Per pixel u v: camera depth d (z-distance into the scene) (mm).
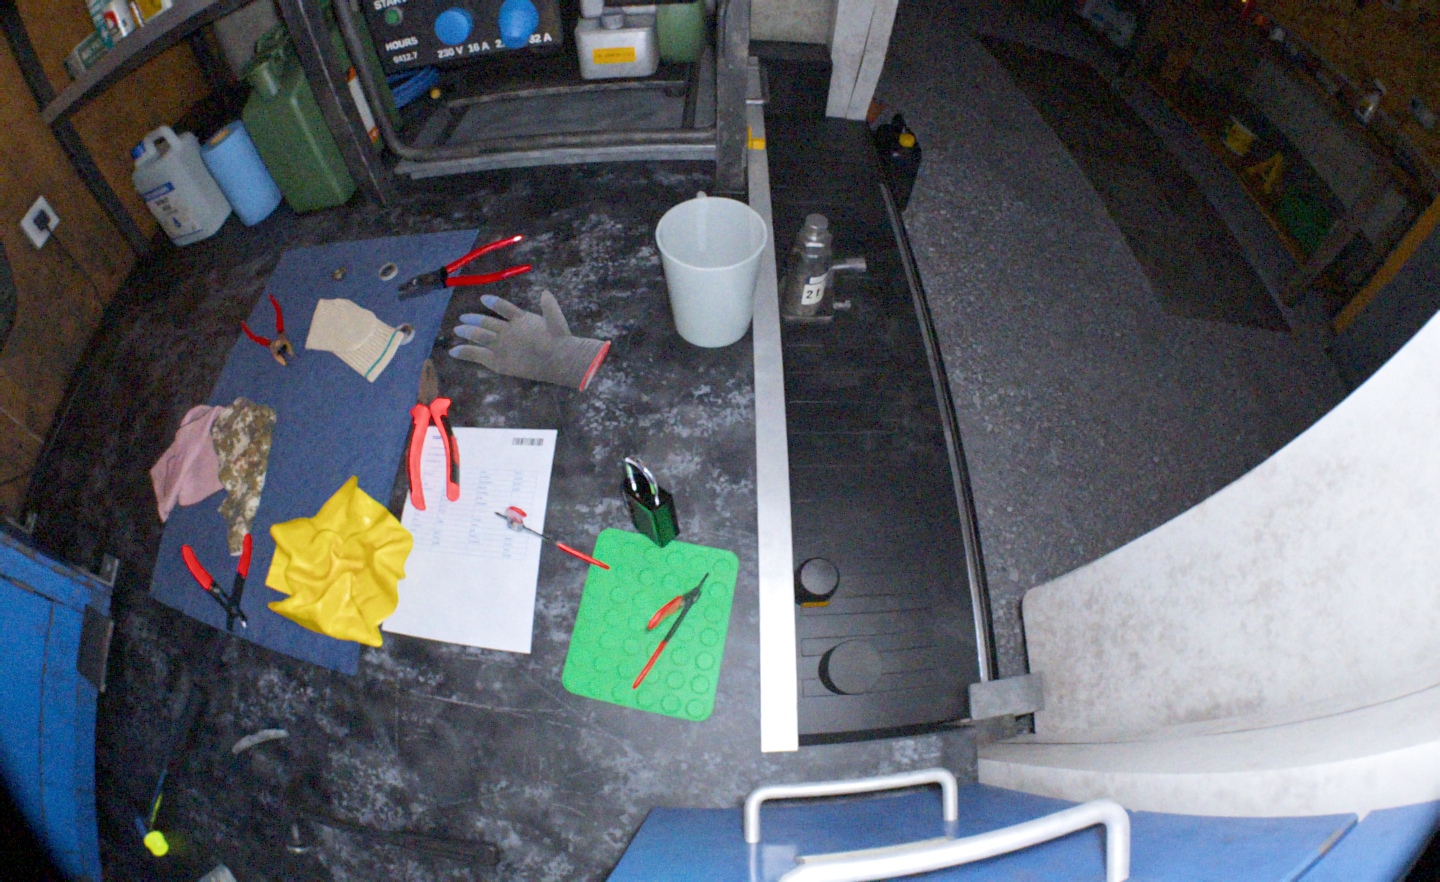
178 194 666
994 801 278
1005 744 445
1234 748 164
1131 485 1133
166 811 253
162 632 383
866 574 643
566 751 399
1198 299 1515
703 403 596
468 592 472
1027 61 2538
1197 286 1554
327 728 375
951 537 669
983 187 1744
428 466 542
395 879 300
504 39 602
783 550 508
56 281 510
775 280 695
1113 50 2684
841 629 606
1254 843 80
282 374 597
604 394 599
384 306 662
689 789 386
